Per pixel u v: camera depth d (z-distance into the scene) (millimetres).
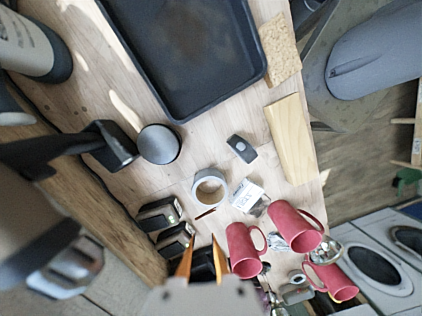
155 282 314
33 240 93
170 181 298
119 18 197
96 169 277
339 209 1562
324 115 417
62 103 233
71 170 248
